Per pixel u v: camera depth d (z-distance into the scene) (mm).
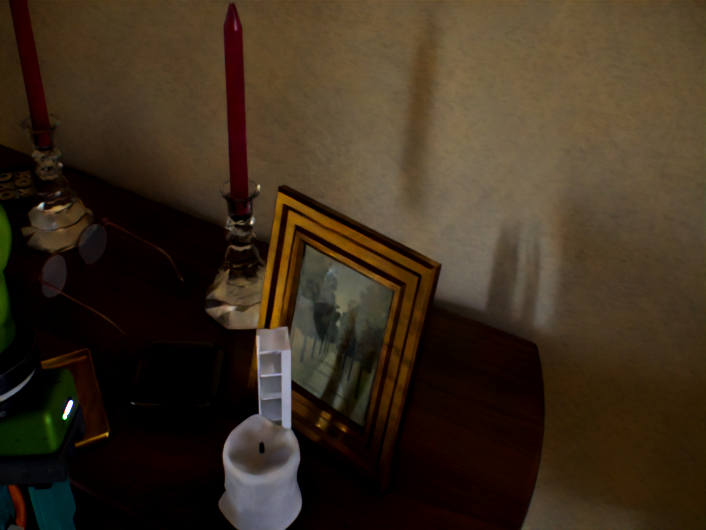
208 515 710
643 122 786
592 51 777
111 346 877
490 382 865
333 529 705
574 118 817
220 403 818
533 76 817
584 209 859
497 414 827
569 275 906
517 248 922
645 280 865
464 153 896
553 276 917
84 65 1115
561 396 992
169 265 1000
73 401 507
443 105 881
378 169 962
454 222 946
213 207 1126
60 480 489
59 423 481
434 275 661
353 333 734
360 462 746
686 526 995
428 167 927
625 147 806
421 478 756
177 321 916
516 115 845
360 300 722
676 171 793
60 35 1109
